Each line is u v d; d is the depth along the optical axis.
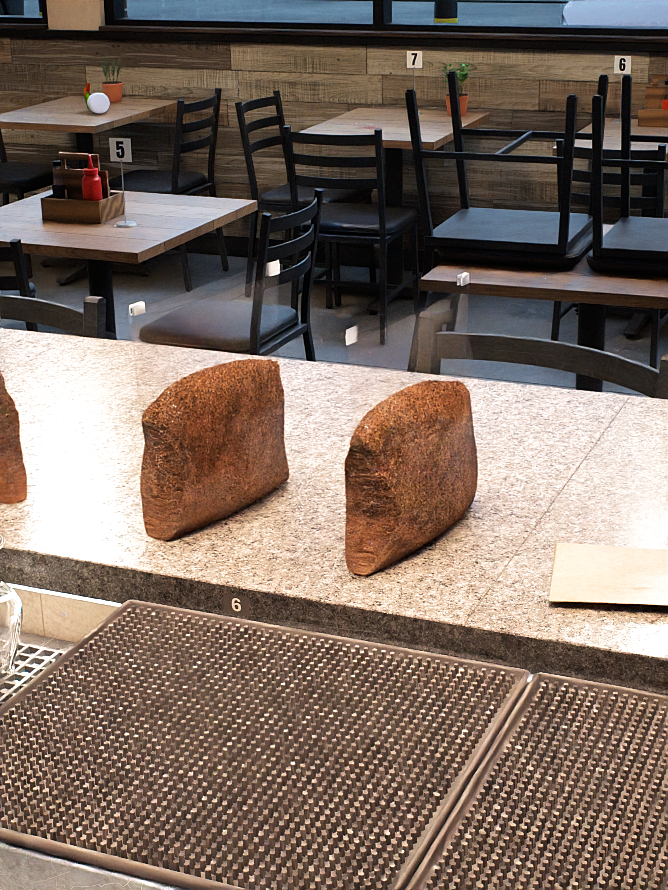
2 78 7.623
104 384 2.243
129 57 7.308
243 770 1.341
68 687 1.479
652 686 1.456
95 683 1.501
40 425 2.084
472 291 3.986
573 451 1.948
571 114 3.913
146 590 1.656
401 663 1.525
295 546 1.696
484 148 6.775
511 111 6.670
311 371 2.278
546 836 1.240
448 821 1.258
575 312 6.404
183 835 1.264
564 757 1.353
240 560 1.665
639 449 1.949
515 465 1.907
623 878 1.193
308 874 1.204
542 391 2.169
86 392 2.210
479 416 2.078
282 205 6.518
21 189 7.007
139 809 1.289
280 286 6.905
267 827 1.256
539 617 1.525
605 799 1.296
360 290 6.704
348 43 6.838
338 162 5.810
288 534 1.727
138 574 1.653
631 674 1.460
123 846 1.236
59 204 4.762
